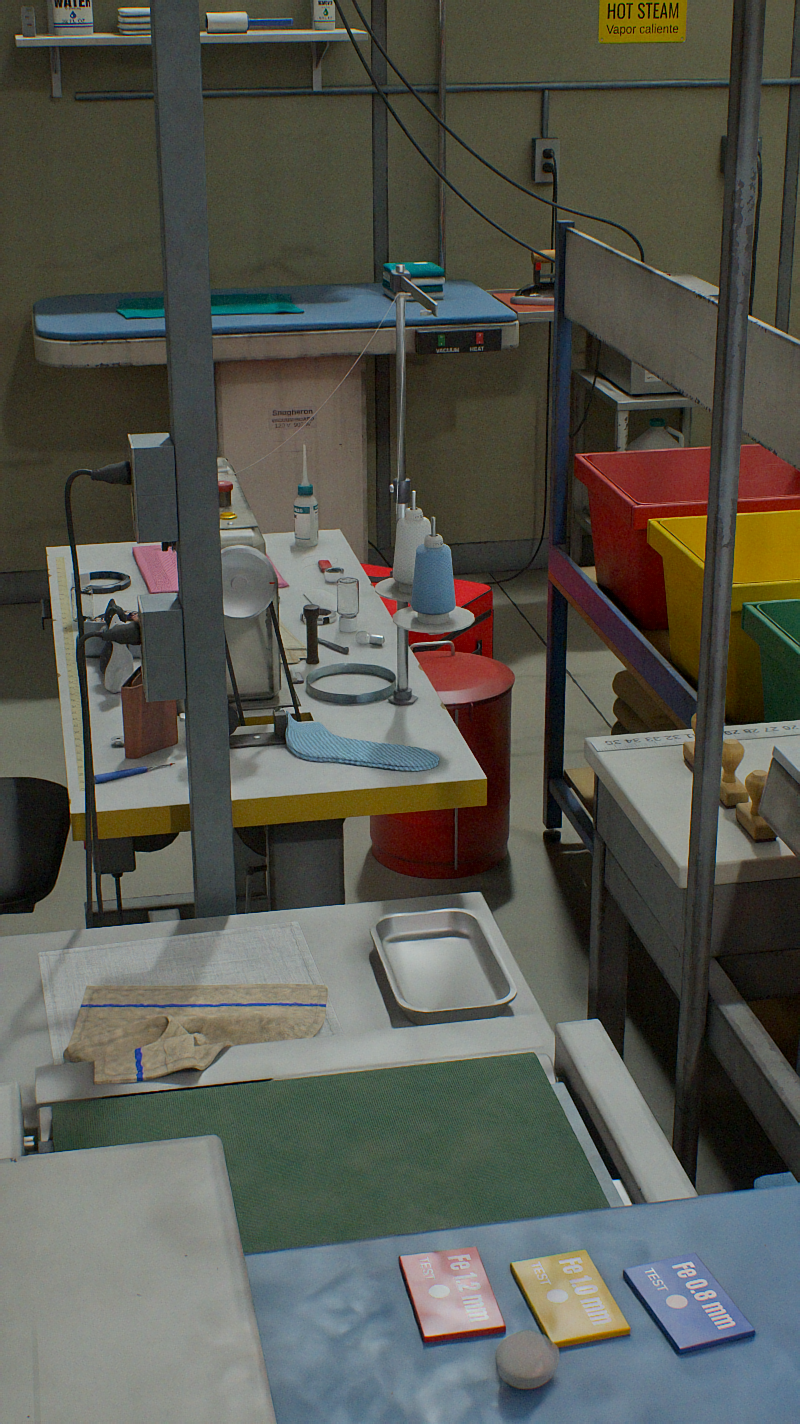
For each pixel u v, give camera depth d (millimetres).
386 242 5501
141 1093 2082
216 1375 1074
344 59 5299
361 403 5177
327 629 3155
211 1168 1256
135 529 2297
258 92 5262
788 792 1971
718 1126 3166
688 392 3081
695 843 1965
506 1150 1867
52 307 5145
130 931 2422
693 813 1964
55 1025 2211
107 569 3464
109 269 5384
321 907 2479
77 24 4968
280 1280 1298
